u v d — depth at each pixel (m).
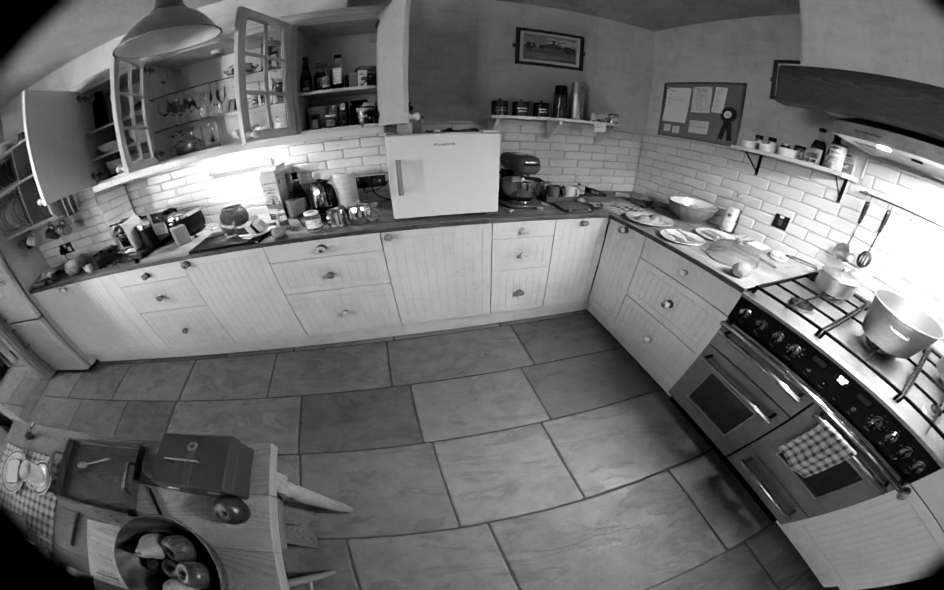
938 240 0.512
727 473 1.019
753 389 0.918
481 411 1.438
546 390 1.569
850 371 0.568
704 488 0.969
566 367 1.723
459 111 1.587
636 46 1.449
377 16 0.882
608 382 1.613
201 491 0.342
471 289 1.773
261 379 1.498
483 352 1.827
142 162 0.830
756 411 0.838
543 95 1.621
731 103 1.208
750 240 1.386
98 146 0.757
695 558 0.646
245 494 0.394
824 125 0.820
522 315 2.100
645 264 1.492
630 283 1.643
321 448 1.161
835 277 0.834
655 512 0.897
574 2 1.066
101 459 0.314
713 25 0.982
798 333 0.748
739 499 0.875
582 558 0.730
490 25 1.226
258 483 0.438
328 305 1.585
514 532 0.858
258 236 1.270
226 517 0.308
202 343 1.487
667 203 1.963
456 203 1.436
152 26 0.261
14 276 0.613
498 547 0.793
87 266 0.938
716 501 0.893
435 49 1.278
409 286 1.648
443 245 1.540
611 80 1.617
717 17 0.890
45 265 0.895
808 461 0.586
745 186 1.362
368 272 1.524
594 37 1.374
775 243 1.286
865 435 0.472
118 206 1.118
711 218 1.650
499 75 1.476
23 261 0.687
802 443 0.638
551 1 1.081
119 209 1.130
